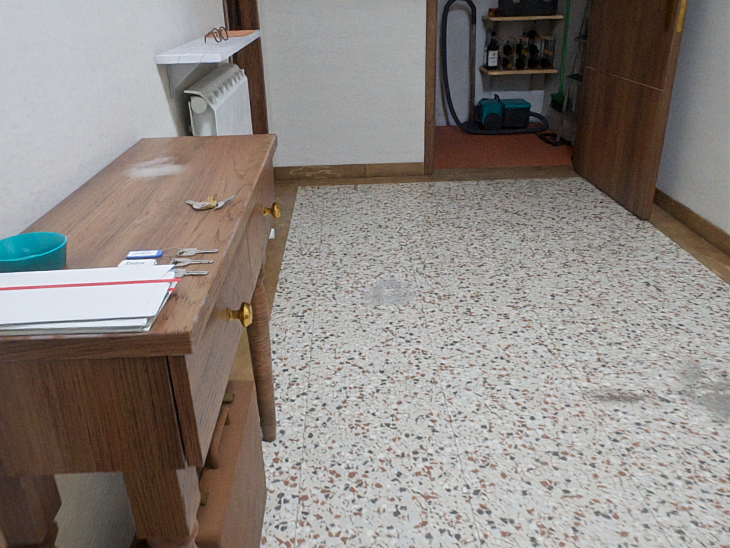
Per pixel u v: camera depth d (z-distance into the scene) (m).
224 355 0.826
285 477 1.556
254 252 1.111
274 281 2.584
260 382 1.585
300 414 1.782
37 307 0.628
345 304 2.383
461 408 1.788
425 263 2.709
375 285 2.525
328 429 1.719
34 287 0.667
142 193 1.022
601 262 2.672
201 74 2.049
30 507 0.729
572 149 4.425
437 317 2.273
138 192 1.027
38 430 0.667
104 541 1.145
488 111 4.930
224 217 0.906
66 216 0.927
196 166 1.166
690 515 1.414
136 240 0.832
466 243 2.902
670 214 3.174
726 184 2.711
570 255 2.747
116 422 0.666
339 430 1.714
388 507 1.458
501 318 2.254
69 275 0.691
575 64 4.439
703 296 2.368
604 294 2.403
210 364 0.745
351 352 2.073
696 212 2.954
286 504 1.475
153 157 1.237
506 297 2.401
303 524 1.419
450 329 2.193
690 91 2.968
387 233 3.043
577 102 4.427
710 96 2.807
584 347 2.064
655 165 2.985
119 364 0.636
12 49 0.889
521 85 5.149
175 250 0.797
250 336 1.532
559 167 4.016
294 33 3.576
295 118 3.774
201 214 0.920
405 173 3.924
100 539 1.128
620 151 3.291
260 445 1.407
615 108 3.323
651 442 1.638
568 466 1.565
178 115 1.751
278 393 1.876
